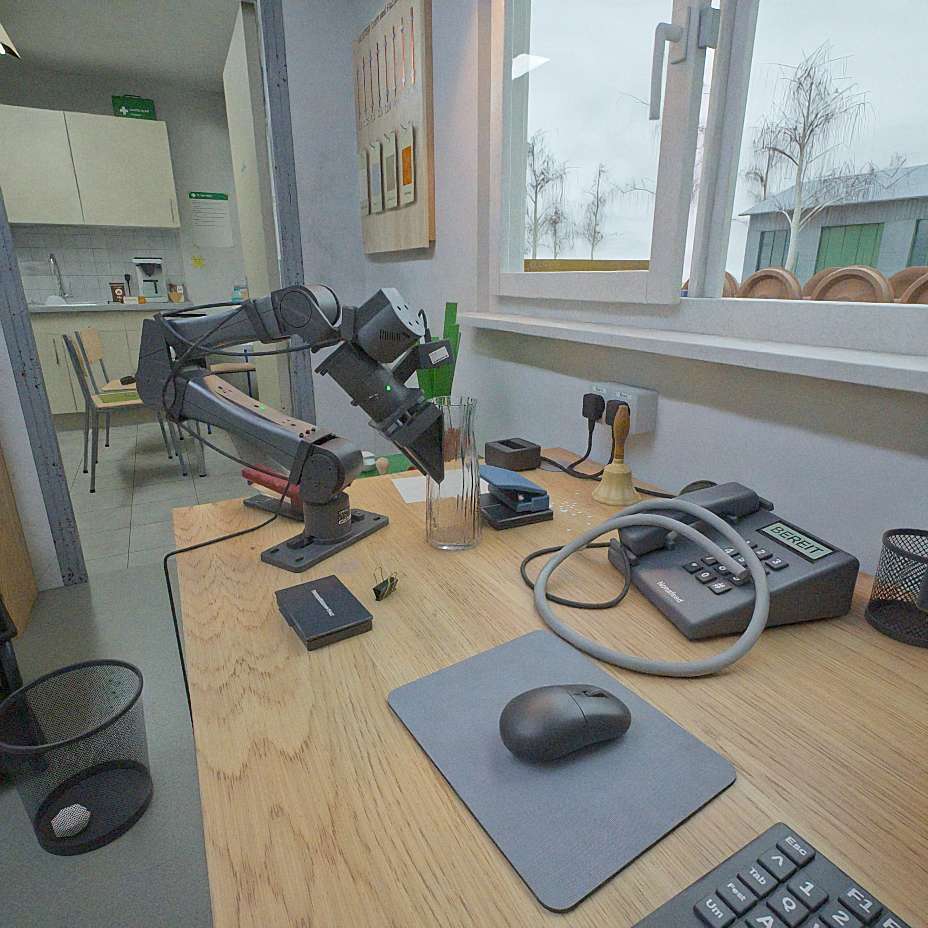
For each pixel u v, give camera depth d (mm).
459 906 349
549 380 1341
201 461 3317
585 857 374
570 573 740
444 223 1691
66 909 1056
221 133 4697
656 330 1053
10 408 1944
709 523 684
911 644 592
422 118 1633
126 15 3260
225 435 4220
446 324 1419
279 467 2799
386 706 511
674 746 462
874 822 402
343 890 358
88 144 4062
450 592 696
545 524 886
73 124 3996
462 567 756
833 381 772
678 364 999
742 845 386
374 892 357
